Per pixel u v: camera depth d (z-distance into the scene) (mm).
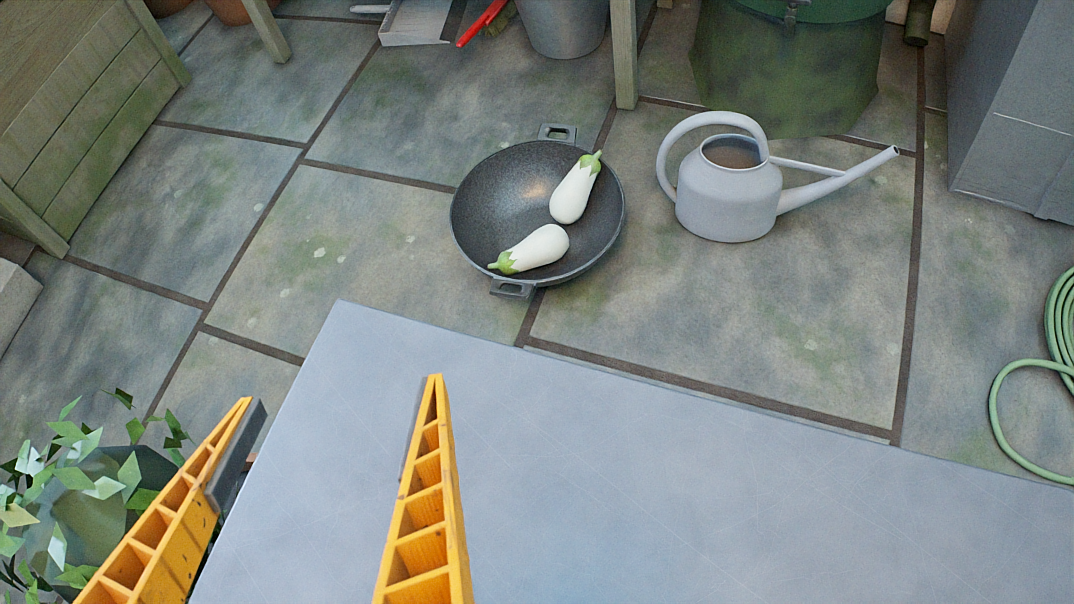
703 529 437
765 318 1331
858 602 396
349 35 1971
